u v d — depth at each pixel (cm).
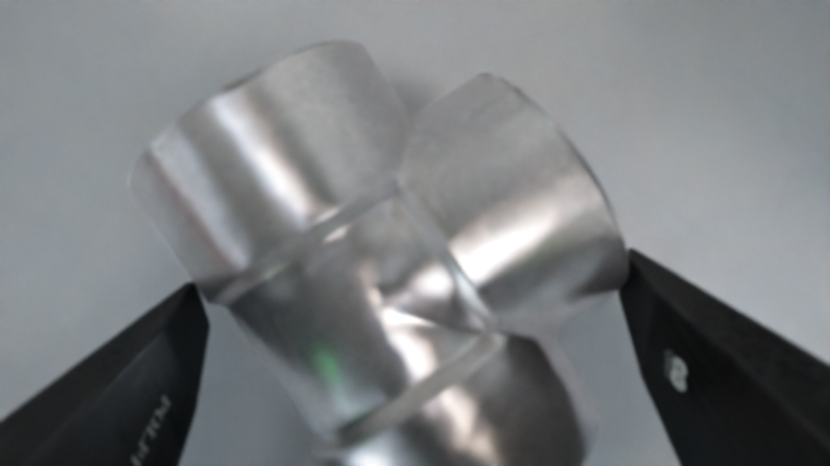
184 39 13.2
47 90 12.9
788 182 14.4
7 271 12.8
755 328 8.3
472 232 9.0
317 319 9.1
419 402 8.9
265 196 8.7
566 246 9.3
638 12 14.1
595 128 14.0
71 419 7.6
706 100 14.3
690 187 14.2
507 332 9.5
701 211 14.2
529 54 13.9
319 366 9.3
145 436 9.0
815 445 6.5
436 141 9.6
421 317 9.2
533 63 13.9
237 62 13.3
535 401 9.4
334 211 8.8
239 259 9.0
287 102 8.8
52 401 8.0
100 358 8.8
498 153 9.3
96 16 13.0
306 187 8.8
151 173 9.2
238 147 8.7
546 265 9.3
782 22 14.5
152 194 9.4
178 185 9.0
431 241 9.1
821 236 14.5
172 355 9.7
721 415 8.2
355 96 9.4
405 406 9.0
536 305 9.5
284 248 8.8
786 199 14.4
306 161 8.8
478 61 13.8
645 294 9.9
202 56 13.2
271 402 13.3
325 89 9.1
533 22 13.9
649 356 10.0
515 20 13.9
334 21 13.5
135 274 13.0
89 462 7.9
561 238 9.2
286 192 8.7
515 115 9.5
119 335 9.4
